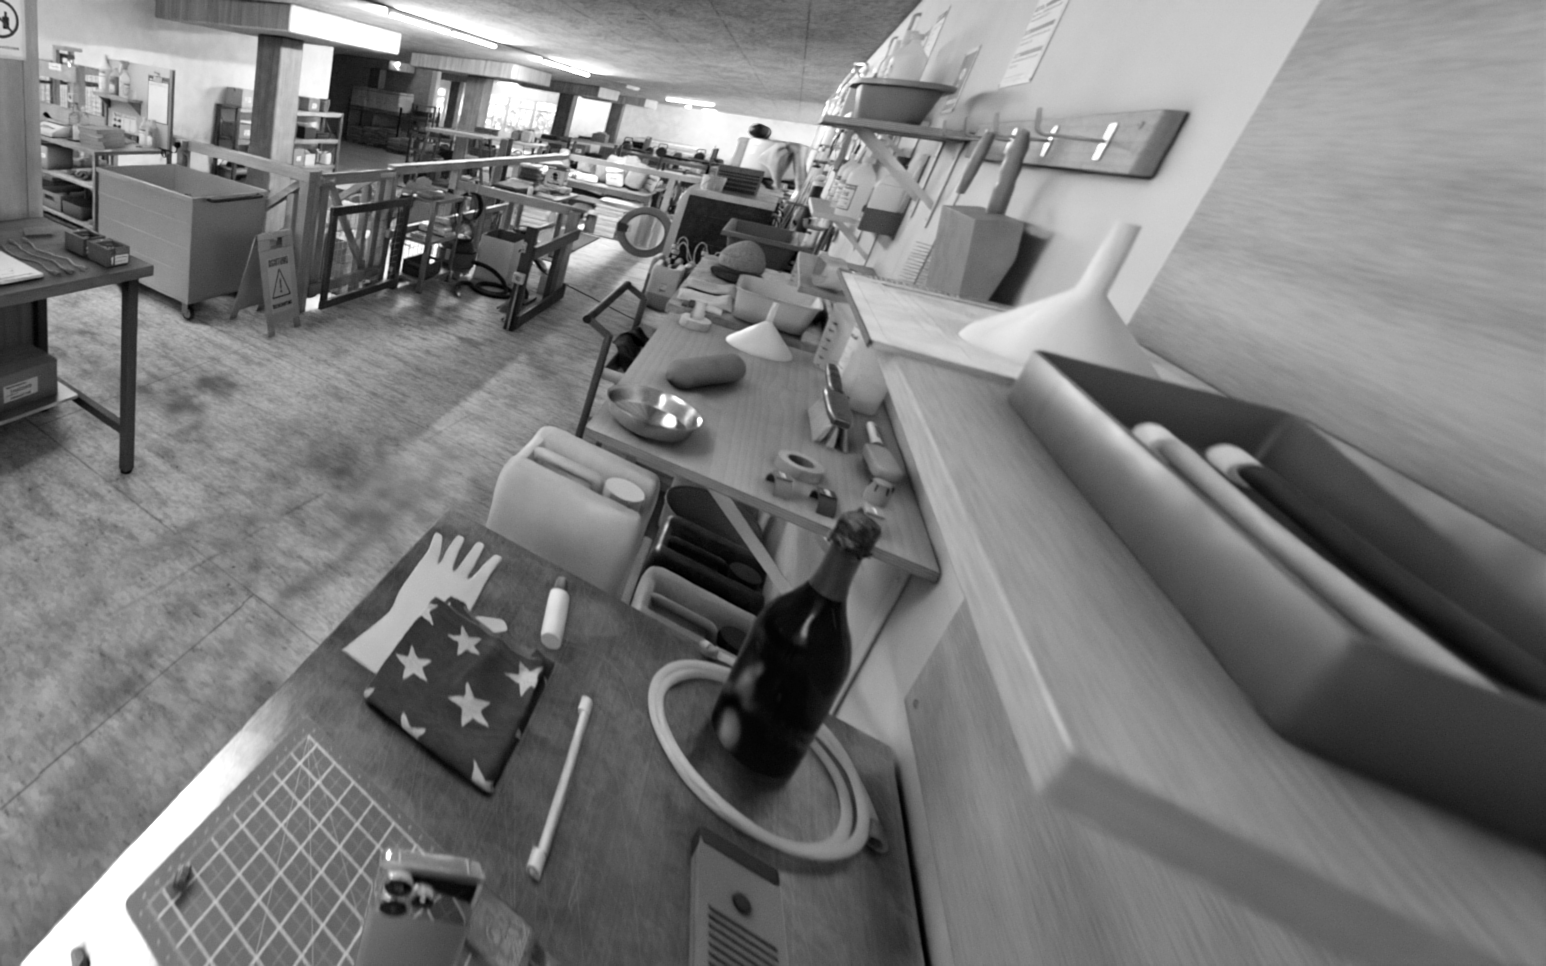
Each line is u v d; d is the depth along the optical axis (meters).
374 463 2.603
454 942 0.444
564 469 1.228
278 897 0.519
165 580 1.883
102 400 2.774
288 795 0.593
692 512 2.098
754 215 5.182
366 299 4.510
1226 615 0.186
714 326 1.630
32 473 2.256
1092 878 0.399
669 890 0.564
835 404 1.100
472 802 0.612
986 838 0.507
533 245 4.089
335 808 0.588
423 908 0.429
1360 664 0.151
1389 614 0.196
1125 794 0.146
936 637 0.744
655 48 7.128
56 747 1.402
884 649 0.873
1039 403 0.332
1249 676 0.173
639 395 1.107
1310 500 0.266
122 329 2.140
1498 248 0.305
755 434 1.078
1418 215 0.348
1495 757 0.142
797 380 1.346
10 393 2.224
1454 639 0.198
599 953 0.515
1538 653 0.200
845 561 0.612
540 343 4.156
